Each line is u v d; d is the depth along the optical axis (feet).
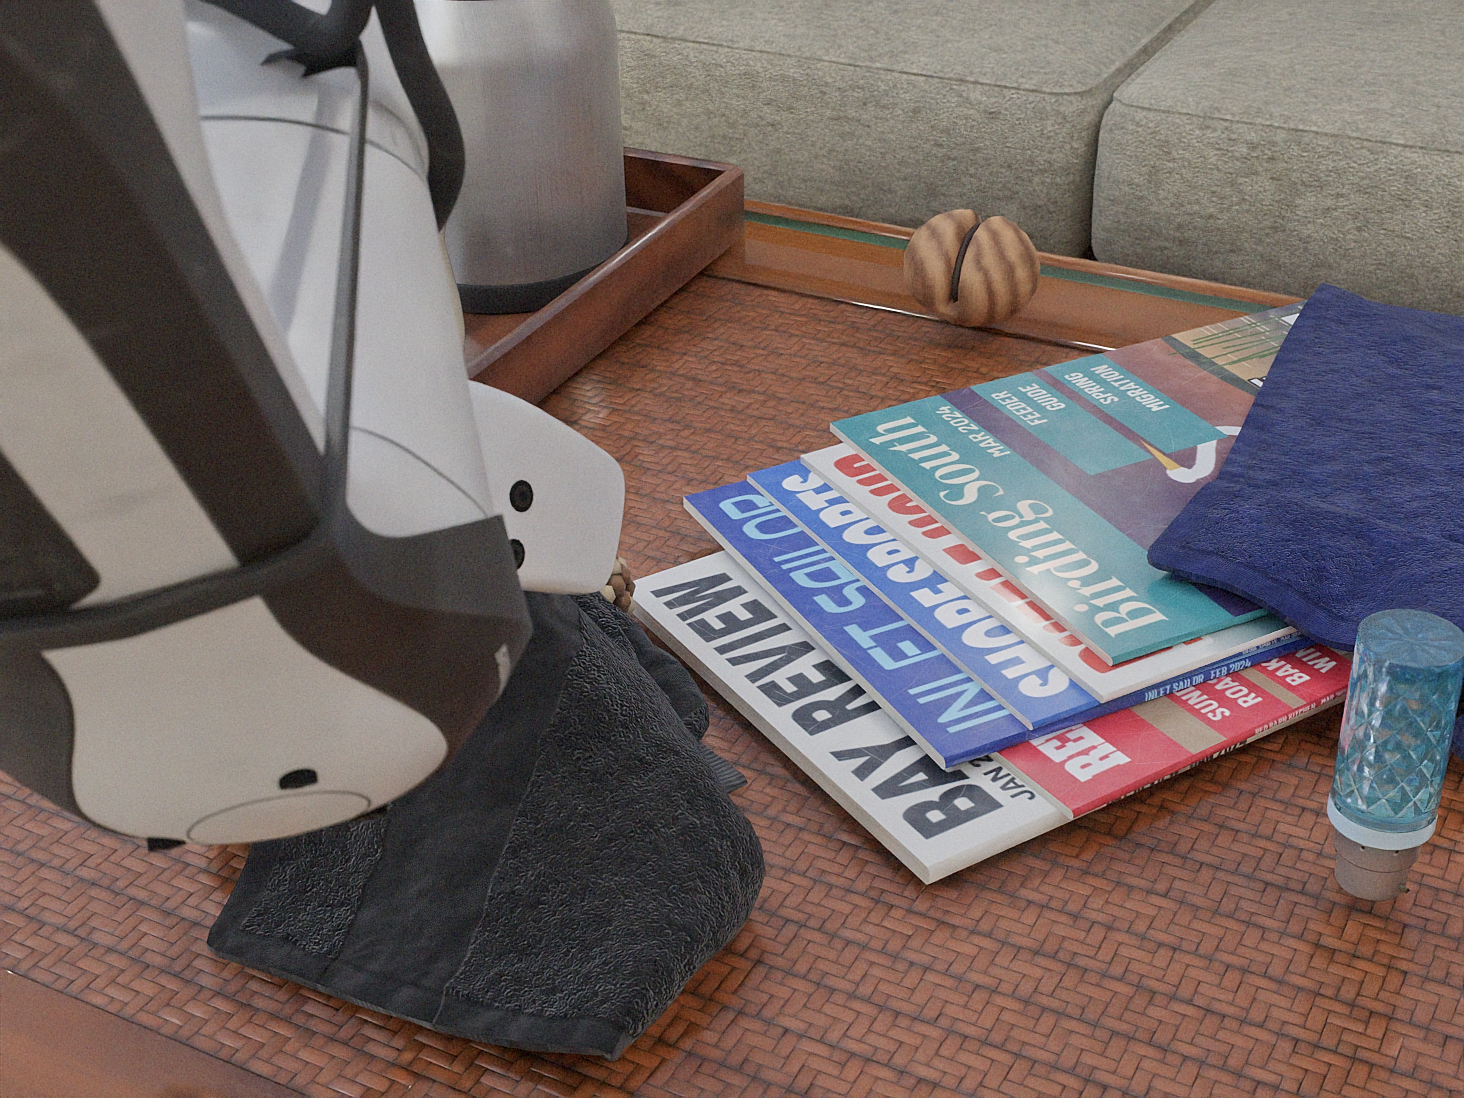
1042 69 5.060
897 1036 2.044
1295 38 5.101
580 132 3.312
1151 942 2.153
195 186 0.793
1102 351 3.342
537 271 3.381
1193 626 2.446
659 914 2.040
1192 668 2.404
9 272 0.729
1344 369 2.987
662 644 2.648
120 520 0.891
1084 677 2.382
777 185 5.425
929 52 5.187
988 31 5.237
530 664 2.146
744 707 2.452
